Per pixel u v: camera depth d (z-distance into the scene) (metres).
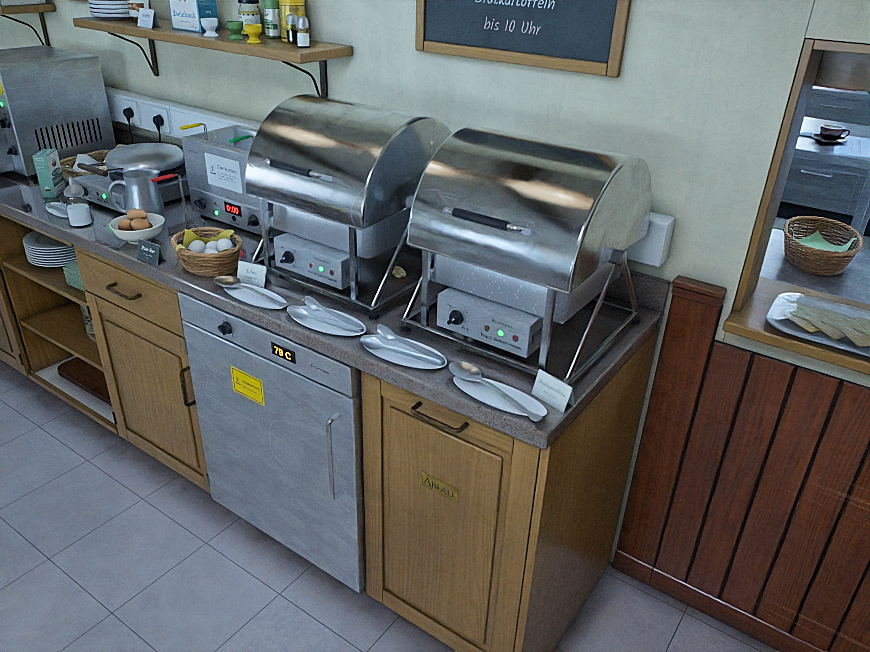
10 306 2.693
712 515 1.908
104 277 2.121
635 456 2.003
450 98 1.900
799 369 1.618
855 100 4.468
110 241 2.046
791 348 1.557
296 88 2.213
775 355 1.655
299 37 1.936
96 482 2.463
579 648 1.943
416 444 1.578
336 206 1.598
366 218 1.575
